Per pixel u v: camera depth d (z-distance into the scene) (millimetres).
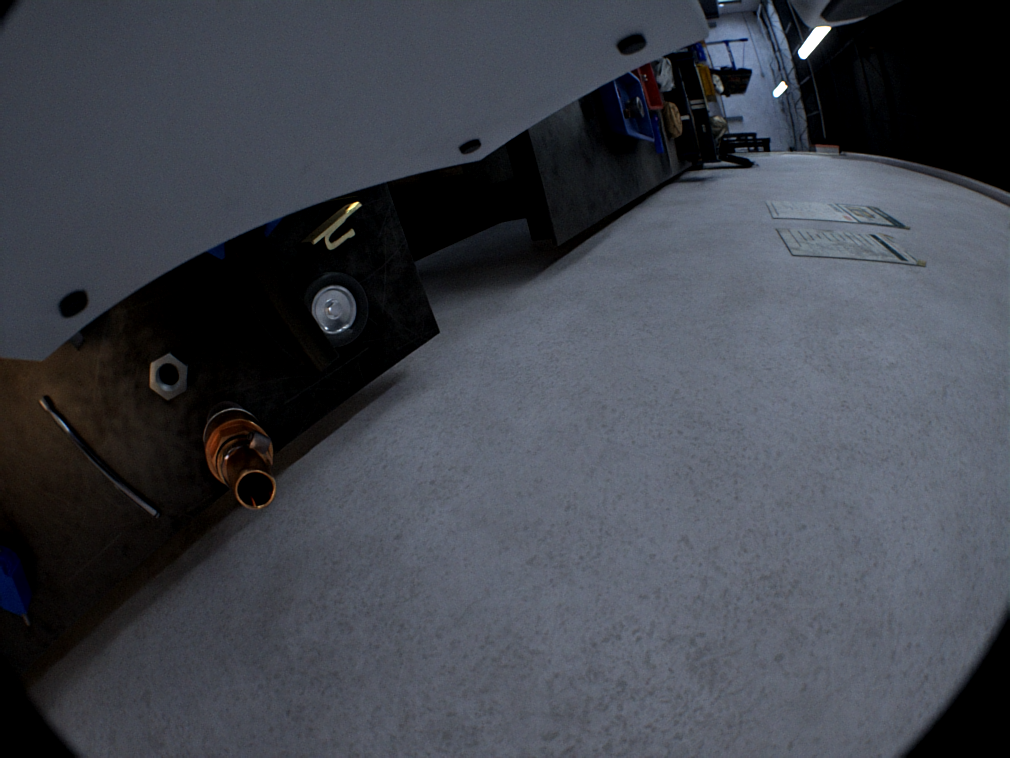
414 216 843
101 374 133
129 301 150
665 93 1461
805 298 301
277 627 144
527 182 554
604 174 723
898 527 72
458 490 237
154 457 165
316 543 213
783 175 1342
